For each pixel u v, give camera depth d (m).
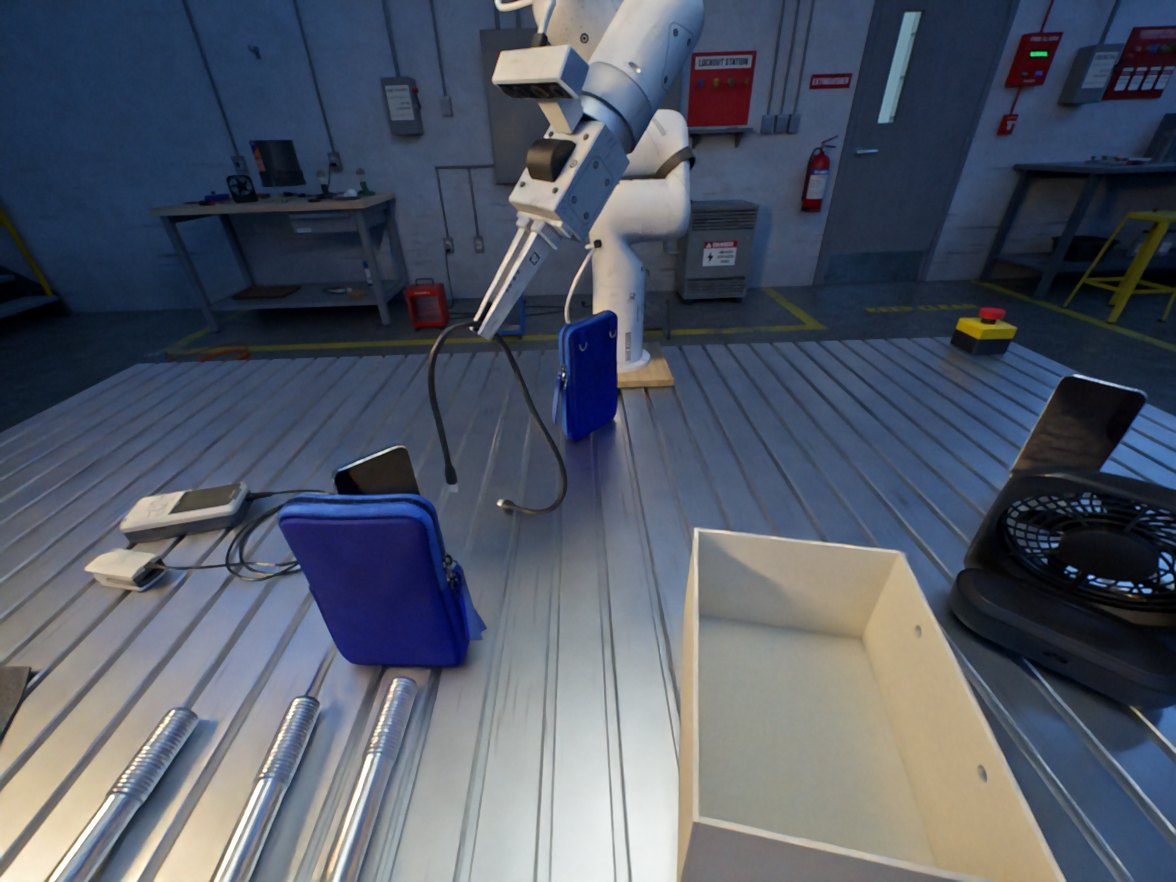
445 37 3.279
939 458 0.658
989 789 0.252
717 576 0.420
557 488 0.645
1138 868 0.290
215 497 0.582
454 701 0.390
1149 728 0.359
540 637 0.438
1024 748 0.354
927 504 0.586
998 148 3.721
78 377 2.953
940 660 0.304
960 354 0.967
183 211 3.136
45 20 3.176
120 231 3.859
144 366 1.034
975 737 0.266
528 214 0.454
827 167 3.615
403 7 3.191
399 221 3.877
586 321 0.651
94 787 0.344
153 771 0.337
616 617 0.454
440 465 0.679
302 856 0.307
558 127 0.422
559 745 0.359
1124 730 0.356
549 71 0.358
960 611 0.430
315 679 0.411
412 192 3.769
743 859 0.239
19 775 0.353
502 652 0.426
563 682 0.401
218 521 0.571
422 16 3.218
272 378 0.959
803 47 3.360
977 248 4.113
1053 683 0.388
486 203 3.825
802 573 0.399
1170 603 0.378
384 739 0.344
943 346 0.996
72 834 0.321
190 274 3.373
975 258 4.157
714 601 0.437
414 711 0.384
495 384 0.903
